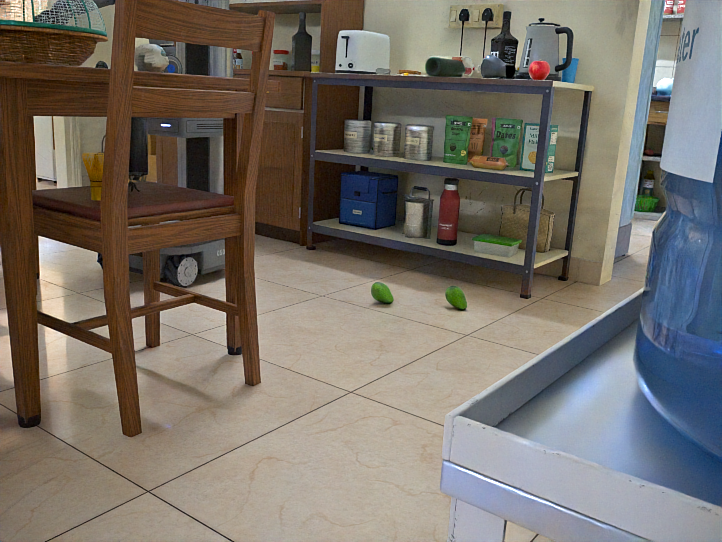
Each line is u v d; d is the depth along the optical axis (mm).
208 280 2711
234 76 3459
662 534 238
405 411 1673
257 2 3448
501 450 271
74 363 1846
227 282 1924
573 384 374
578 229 2986
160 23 1322
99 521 1189
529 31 2705
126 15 1264
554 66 2699
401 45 3358
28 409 1484
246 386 1763
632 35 2729
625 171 2959
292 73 3213
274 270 2919
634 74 2810
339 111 3437
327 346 2075
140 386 1729
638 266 3380
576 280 3019
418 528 1220
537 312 2535
